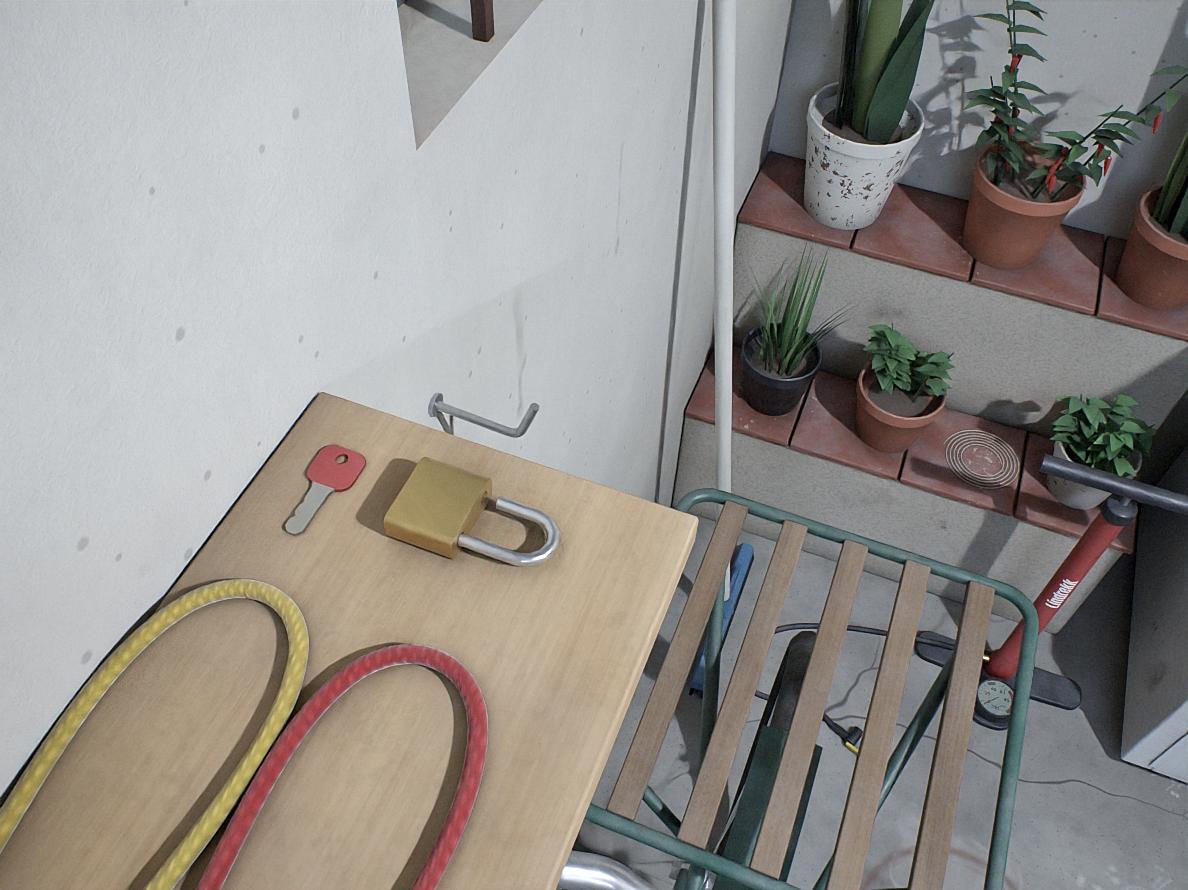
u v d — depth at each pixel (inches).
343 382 20.88
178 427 16.07
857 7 55.41
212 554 17.52
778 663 69.96
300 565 17.42
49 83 11.73
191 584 17.15
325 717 15.76
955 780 33.04
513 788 15.14
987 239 59.90
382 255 20.77
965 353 65.48
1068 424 59.78
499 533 17.91
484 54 23.00
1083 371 63.06
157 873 14.04
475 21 22.98
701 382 69.87
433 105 21.75
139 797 14.94
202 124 14.41
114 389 14.38
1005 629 71.96
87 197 12.80
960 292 62.16
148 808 14.85
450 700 15.97
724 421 55.03
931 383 62.43
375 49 18.10
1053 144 55.00
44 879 14.21
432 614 16.90
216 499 17.74
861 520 70.30
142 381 14.90
